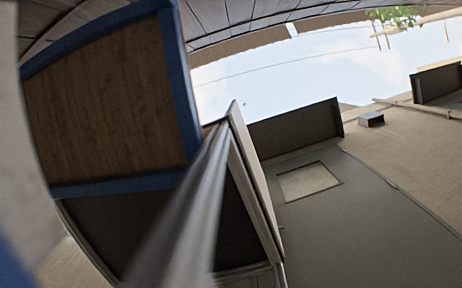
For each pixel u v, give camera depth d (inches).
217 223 26.26
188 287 4.23
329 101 79.49
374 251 27.81
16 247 3.75
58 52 14.09
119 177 18.16
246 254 27.78
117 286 29.12
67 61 15.63
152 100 16.93
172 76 15.09
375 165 52.14
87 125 17.37
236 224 26.32
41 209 5.47
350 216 38.47
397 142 58.27
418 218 28.77
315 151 76.36
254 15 48.13
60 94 16.46
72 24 19.65
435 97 78.25
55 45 13.82
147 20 15.11
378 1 53.40
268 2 40.86
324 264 30.05
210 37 56.73
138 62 16.05
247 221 26.20
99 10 20.22
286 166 72.96
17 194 4.47
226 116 22.78
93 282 37.94
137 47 15.70
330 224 38.81
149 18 15.07
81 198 25.55
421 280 18.27
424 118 65.14
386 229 30.78
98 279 39.04
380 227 31.96
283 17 57.38
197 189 7.65
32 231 4.71
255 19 51.85
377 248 28.05
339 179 52.82
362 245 30.25
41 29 16.01
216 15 40.45
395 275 21.63
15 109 4.80
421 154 46.14
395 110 85.99
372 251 28.02
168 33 14.21
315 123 81.78
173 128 17.58
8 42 4.09
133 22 14.92
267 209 27.28
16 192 4.45
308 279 28.37
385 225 31.76
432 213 27.70
